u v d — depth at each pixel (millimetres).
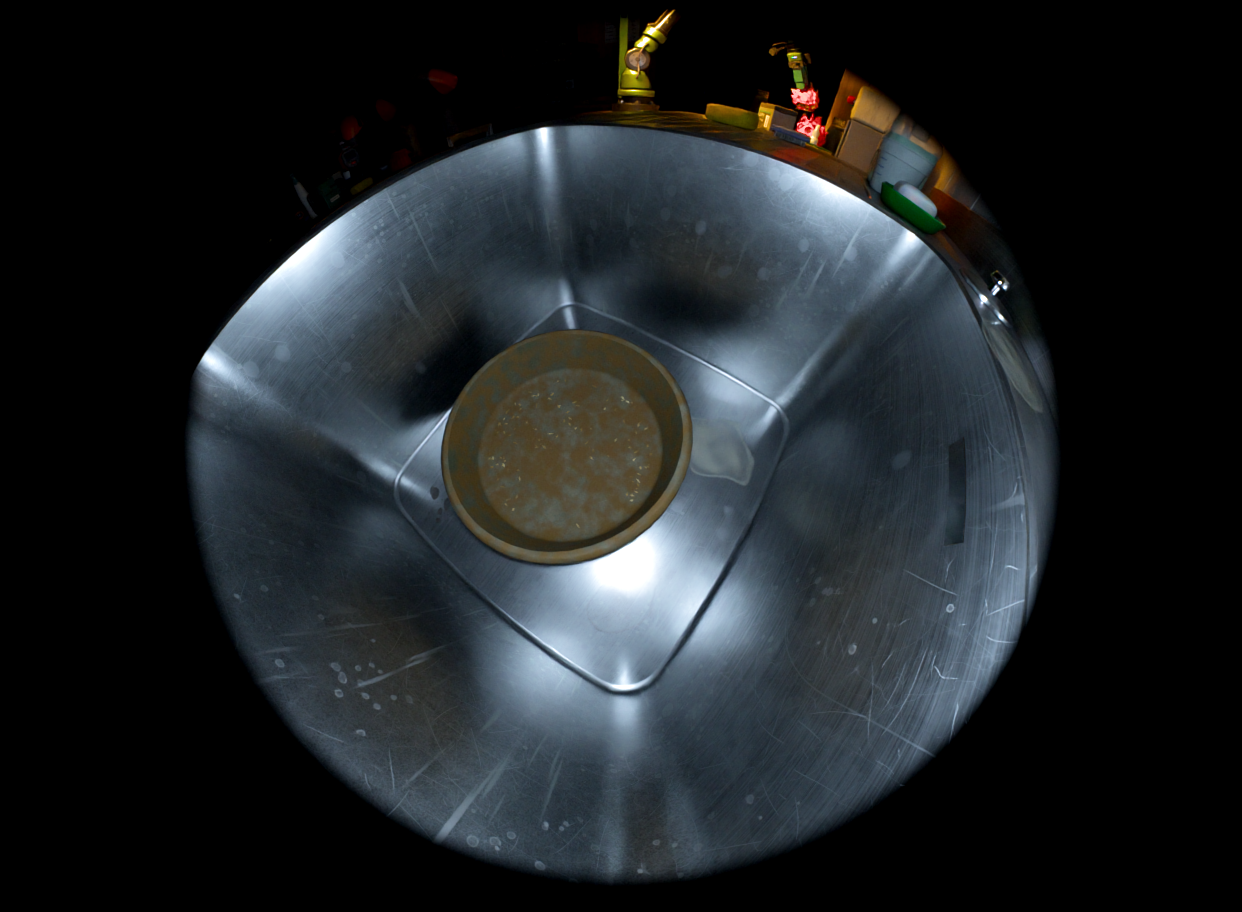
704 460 388
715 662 200
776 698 111
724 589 296
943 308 121
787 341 332
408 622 161
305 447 200
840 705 73
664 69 2227
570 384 423
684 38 1600
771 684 124
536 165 265
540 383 421
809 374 343
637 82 470
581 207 328
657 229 308
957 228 170
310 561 118
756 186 200
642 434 393
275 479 135
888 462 145
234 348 99
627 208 300
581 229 363
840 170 235
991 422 66
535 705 170
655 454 379
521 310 434
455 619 219
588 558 270
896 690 55
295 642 64
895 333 192
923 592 72
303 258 124
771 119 368
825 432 276
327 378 209
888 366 190
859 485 168
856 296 226
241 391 117
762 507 346
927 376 129
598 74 948
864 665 78
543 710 169
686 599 318
